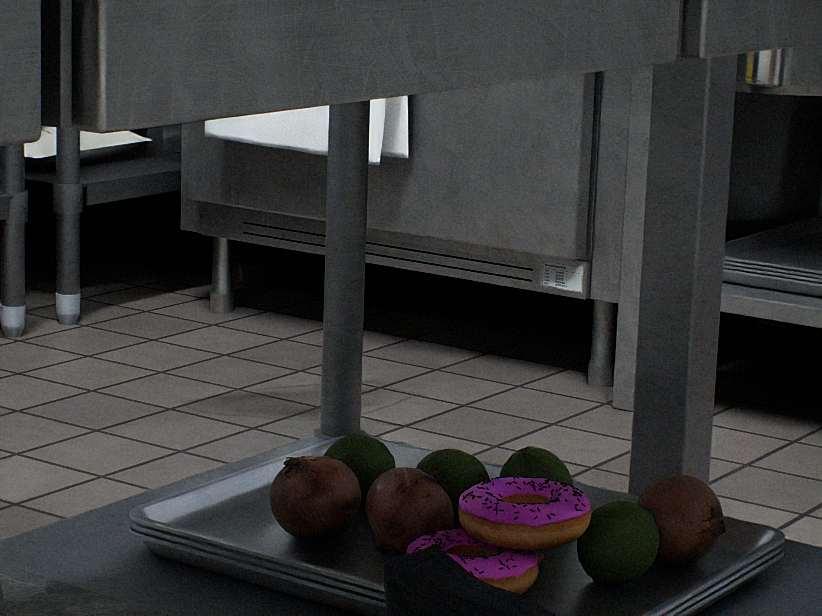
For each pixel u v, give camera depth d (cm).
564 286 328.6
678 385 196.8
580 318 383.3
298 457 169.9
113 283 399.5
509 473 174.1
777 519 268.2
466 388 329.4
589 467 288.5
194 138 363.2
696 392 197.7
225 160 359.9
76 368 333.2
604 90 320.3
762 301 302.9
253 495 181.9
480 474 175.9
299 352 349.3
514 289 407.3
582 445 299.3
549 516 158.3
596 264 325.9
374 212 343.1
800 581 170.5
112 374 330.2
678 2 112.8
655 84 193.3
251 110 83.7
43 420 302.3
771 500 276.3
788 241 337.7
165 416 306.8
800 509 272.8
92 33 76.2
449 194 333.9
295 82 85.8
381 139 331.1
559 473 173.6
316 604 161.3
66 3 75.8
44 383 323.2
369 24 89.5
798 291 306.5
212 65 81.3
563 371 342.7
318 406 315.4
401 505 164.5
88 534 175.9
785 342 369.7
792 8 125.0
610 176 322.0
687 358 195.8
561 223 322.6
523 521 157.9
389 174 340.1
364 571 164.3
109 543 173.8
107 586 163.7
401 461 192.2
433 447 295.6
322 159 347.6
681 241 194.2
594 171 323.5
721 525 165.8
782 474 288.4
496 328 372.6
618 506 162.7
